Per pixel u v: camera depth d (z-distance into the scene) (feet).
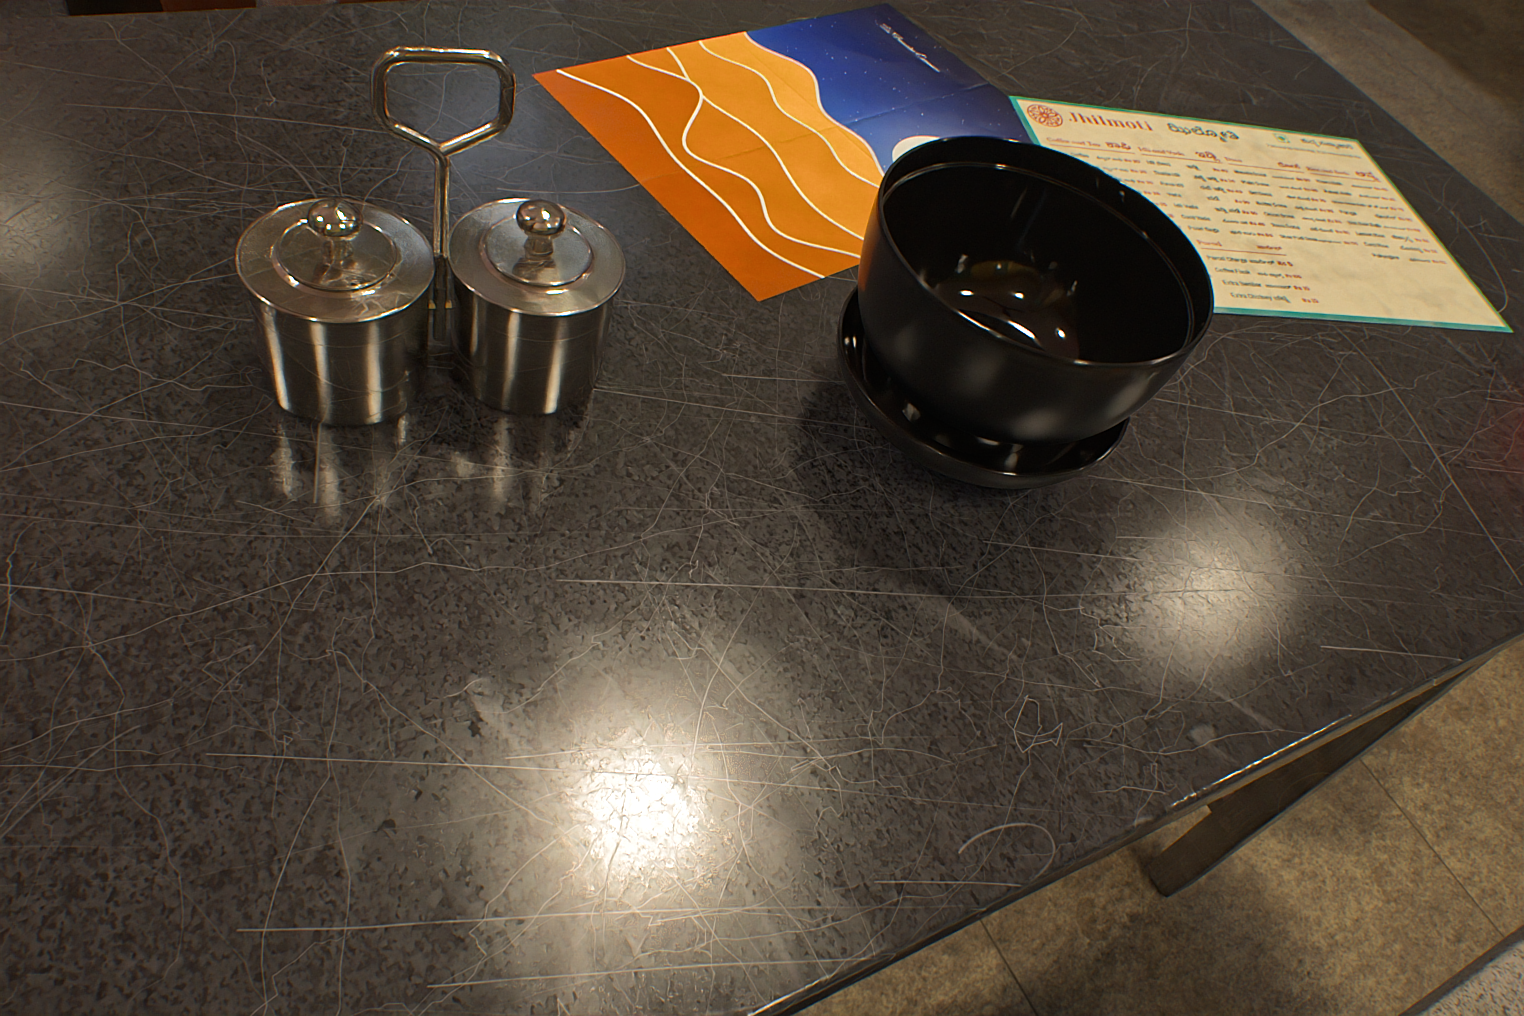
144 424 1.460
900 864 1.325
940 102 2.453
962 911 1.309
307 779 1.226
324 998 1.096
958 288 1.849
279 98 1.939
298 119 1.915
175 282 1.624
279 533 1.407
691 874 1.259
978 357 1.459
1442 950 4.280
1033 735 1.483
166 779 1.190
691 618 1.471
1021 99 2.536
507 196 1.917
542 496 1.538
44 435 1.414
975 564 1.646
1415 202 2.695
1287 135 2.742
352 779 1.237
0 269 1.563
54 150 1.734
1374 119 2.936
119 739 1.204
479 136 1.360
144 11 5.371
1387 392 2.165
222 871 1.146
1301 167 2.654
